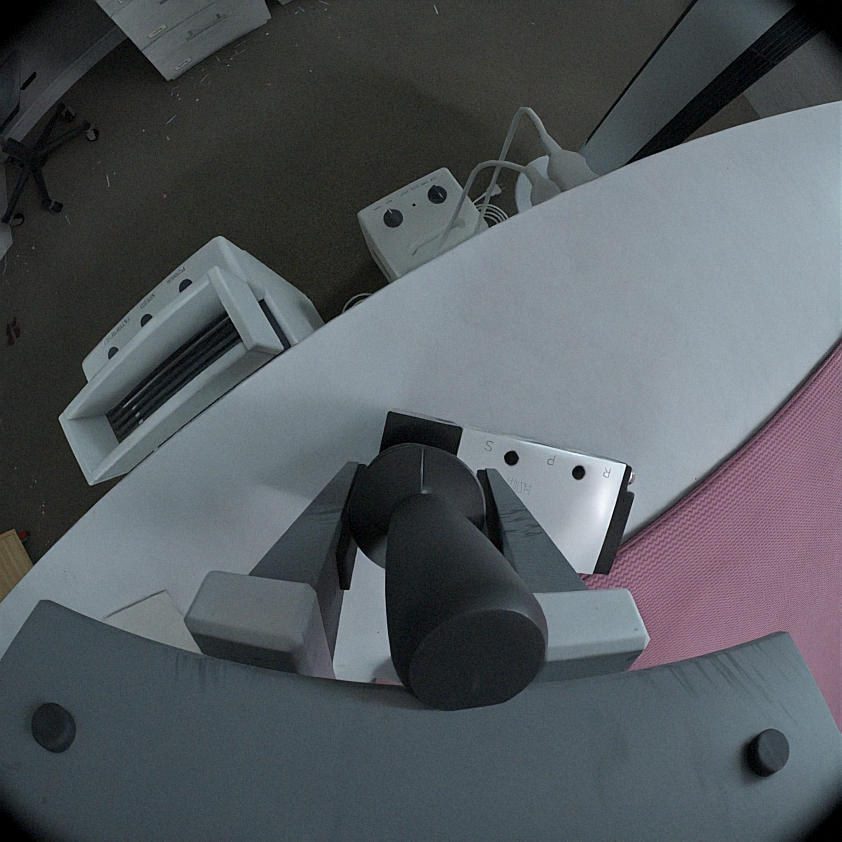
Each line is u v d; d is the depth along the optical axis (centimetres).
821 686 14.7
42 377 91.1
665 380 12.6
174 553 13.3
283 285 65.9
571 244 12.0
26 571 87.1
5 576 77.1
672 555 12.8
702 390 12.6
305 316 70.0
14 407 92.1
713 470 13.0
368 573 13.3
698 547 12.8
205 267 43.6
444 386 12.6
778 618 13.5
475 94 82.9
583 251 12.1
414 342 12.4
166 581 13.4
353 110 83.5
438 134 84.7
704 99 31.2
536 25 78.7
